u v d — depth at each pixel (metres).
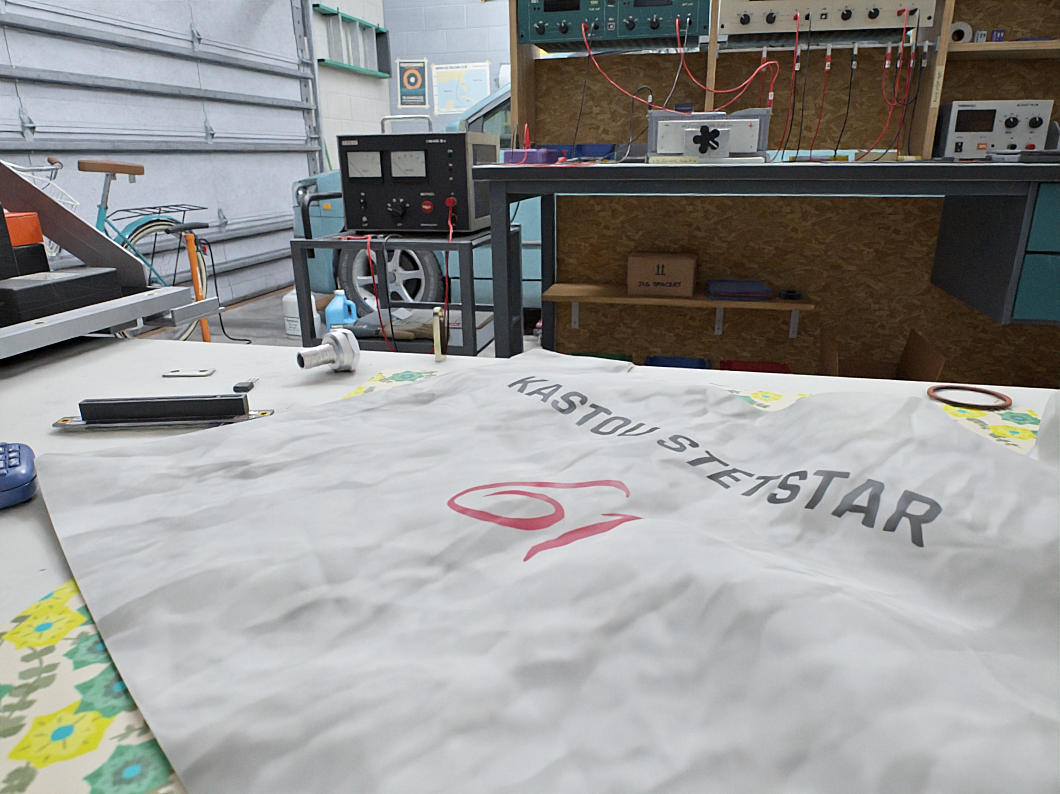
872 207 1.956
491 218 1.641
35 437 0.365
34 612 0.220
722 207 2.049
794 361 2.145
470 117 3.296
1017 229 1.412
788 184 1.474
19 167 2.387
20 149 2.985
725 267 2.102
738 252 2.079
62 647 0.204
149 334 3.746
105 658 0.199
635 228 2.126
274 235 4.912
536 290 3.447
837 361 1.717
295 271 1.830
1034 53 1.616
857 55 1.792
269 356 0.511
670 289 1.985
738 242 2.070
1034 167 1.328
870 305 2.041
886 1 1.570
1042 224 1.382
